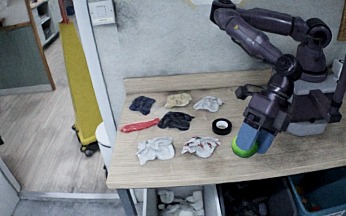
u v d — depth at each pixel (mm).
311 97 654
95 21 864
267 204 1208
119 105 1109
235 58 981
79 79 1684
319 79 685
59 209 1518
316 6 845
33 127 2296
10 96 2864
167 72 1017
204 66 1002
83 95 1744
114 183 671
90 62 972
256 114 461
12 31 2426
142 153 754
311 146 710
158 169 701
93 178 1741
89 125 1857
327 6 842
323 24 618
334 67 923
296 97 680
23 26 2402
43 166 1857
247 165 683
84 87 1725
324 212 855
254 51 542
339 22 876
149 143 787
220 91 1013
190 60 986
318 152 685
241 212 1177
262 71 994
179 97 985
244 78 1013
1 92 2872
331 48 945
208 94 1002
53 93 2820
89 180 1726
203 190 1346
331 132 748
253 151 490
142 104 956
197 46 952
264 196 1156
